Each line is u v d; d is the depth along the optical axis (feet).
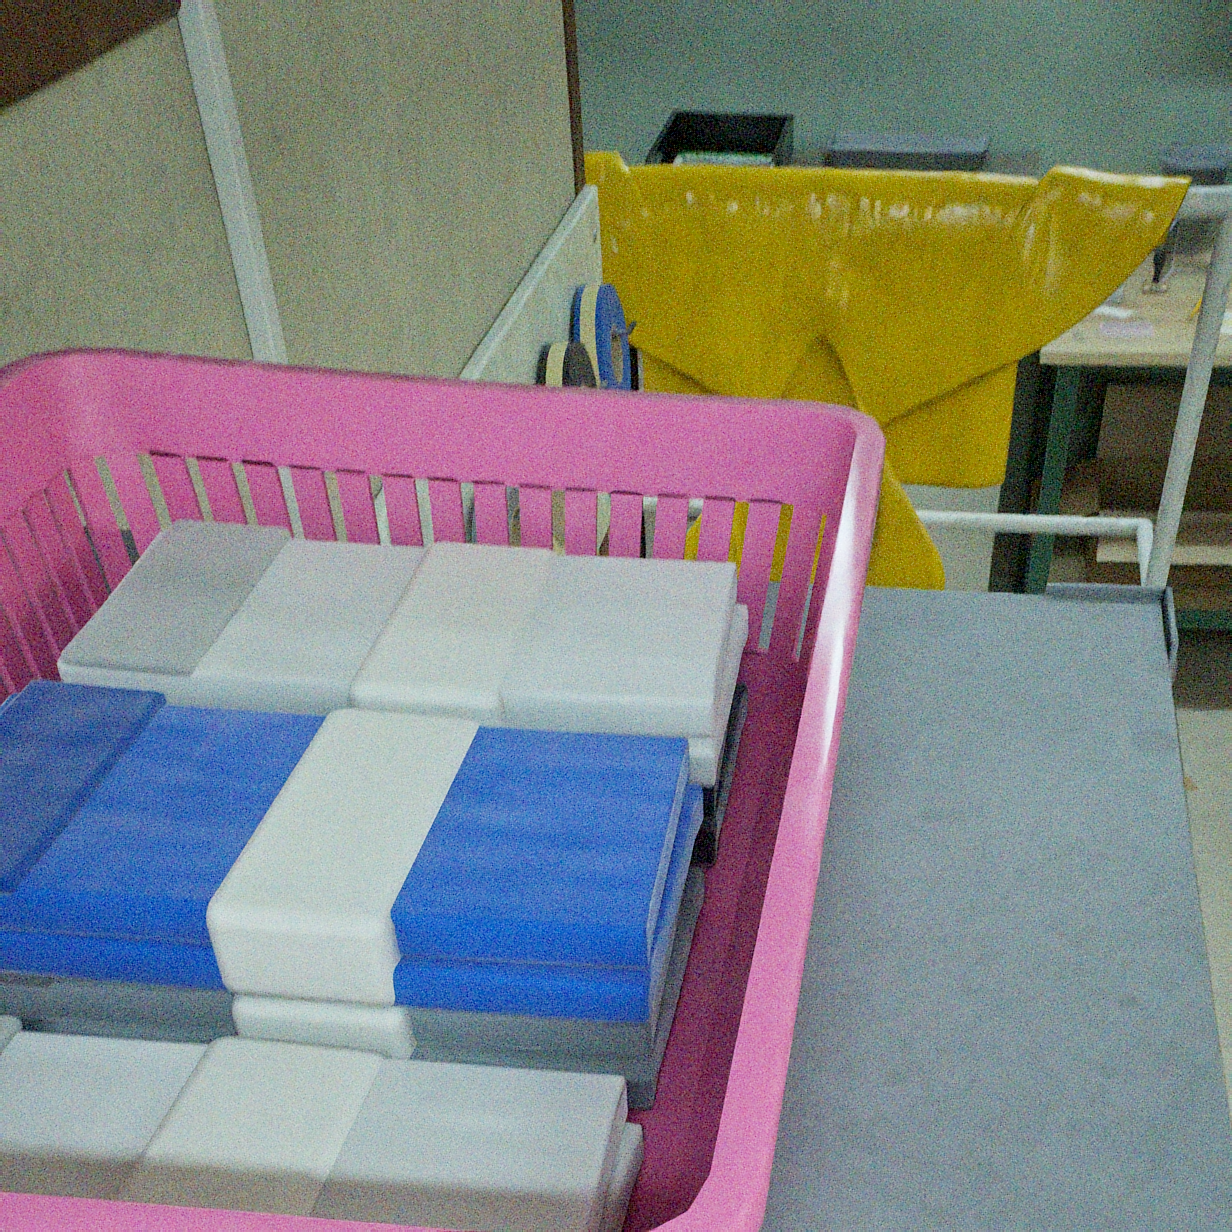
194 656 1.255
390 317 3.360
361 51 3.144
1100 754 1.470
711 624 1.320
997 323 5.758
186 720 1.195
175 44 2.444
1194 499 12.299
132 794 1.121
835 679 1.030
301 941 1.021
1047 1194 1.057
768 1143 0.718
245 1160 0.956
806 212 5.628
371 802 1.109
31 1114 0.992
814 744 0.971
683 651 1.286
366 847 1.069
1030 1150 1.088
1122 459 12.168
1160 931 1.272
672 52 11.687
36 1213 0.683
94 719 1.180
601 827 1.099
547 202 4.538
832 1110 1.116
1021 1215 1.043
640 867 1.064
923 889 1.314
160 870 1.055
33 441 1.385
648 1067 1.078
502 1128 0.984
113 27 2.252
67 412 1.423
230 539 1.404
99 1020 1.104
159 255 2.412
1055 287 5.669
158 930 1.046
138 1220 0.679
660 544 1.436
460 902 1.033
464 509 3.783
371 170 3.218
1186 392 5.911
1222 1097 1.128
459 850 1.076
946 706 1.535
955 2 11.323
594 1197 0.944
